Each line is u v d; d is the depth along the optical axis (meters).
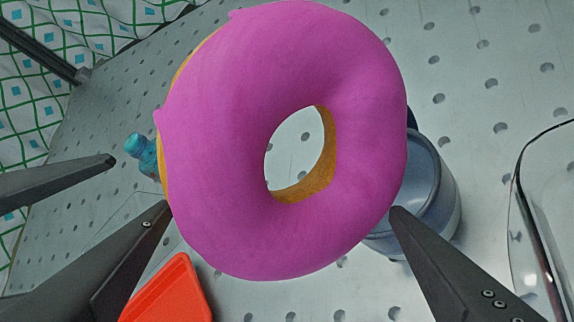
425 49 0.453
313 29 0.138
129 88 0.840
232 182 0.137
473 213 0.346
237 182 0.137
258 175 0.144
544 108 0.348
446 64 0.429
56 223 0.772
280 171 0.496
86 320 0.091
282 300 0.416
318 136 0.487
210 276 0.485
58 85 1.027
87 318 0.092
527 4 0.402
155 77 0.792
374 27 0.514
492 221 0.334
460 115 0.394
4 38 0.886
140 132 0.730
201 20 0.790
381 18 0.514
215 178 0.135
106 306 0.101
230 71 0.131
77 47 0.987
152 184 0.637
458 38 0.434
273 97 0.137
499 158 0.353
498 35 0.407
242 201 0.140
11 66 0.920
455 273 0.111
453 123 0.395
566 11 0.372
